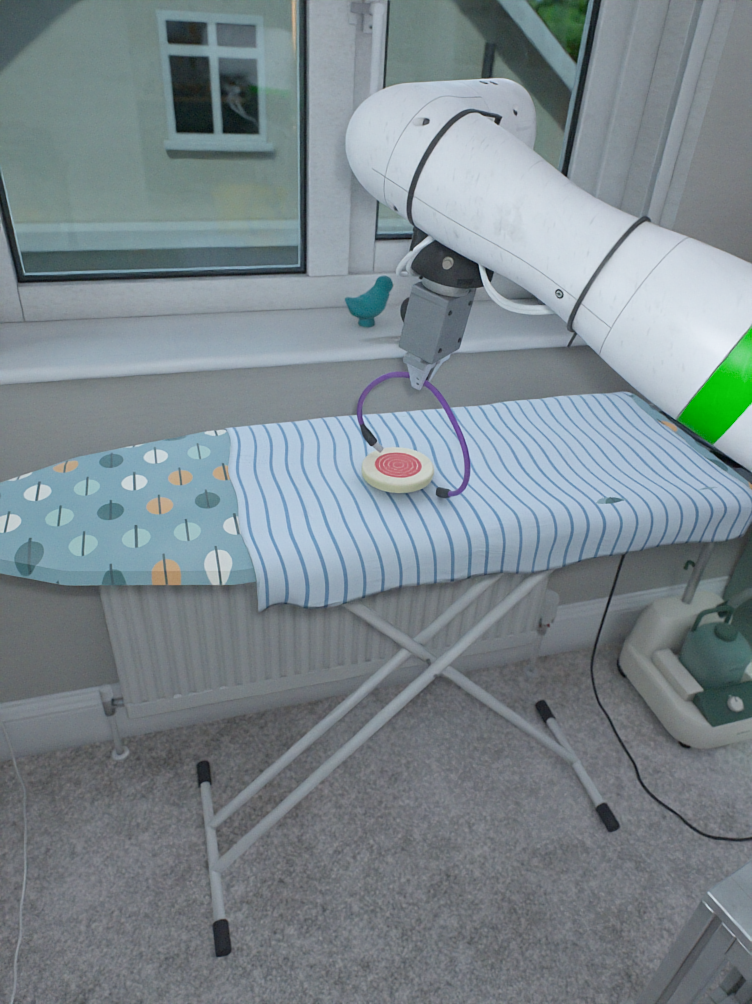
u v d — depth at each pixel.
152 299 1.319
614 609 1.944
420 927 1.367
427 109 0.585
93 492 0.943
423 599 1.591
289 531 0.895
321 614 1.527
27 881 1.398
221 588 1.408
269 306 1.389
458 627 1.680
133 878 1.414
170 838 1.485
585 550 0.982
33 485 0.949
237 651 1.525
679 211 1.328
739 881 0.700
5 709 1.540
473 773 1.652
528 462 1.067
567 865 1.484
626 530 0.980
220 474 0.996
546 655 1.972
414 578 0.916
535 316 1.451
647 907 1.422
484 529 0.929
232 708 1.729
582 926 1.385
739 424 0.513
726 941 0.684
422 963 1.316
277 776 1.618
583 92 1.361
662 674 1.780
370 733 1.304
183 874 1.425
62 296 1.271
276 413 1.328
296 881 1.426
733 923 0.670
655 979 0.795
